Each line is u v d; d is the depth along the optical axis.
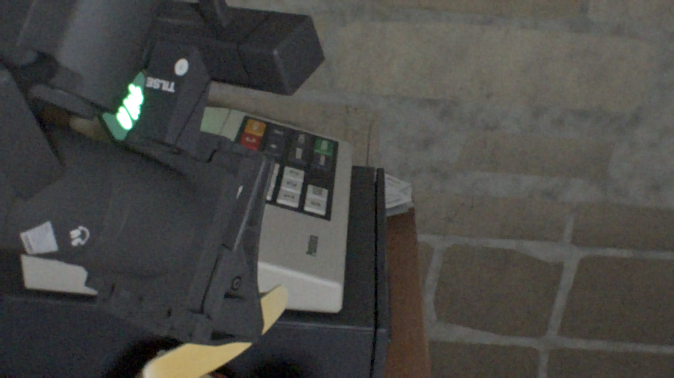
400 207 1.024
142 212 0.346
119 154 0.347
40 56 0.278
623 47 1.107
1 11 0.290
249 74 0.364
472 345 1.335
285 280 0.659
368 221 0.835
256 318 0.453
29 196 0.274
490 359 1.345
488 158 1.190
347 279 0.730
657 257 1.250
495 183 1.207
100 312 0.670
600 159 1.183
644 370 1.344
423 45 1.120
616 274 1.264
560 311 1.300
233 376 0.692
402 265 0.942
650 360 1.334
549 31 1.104
